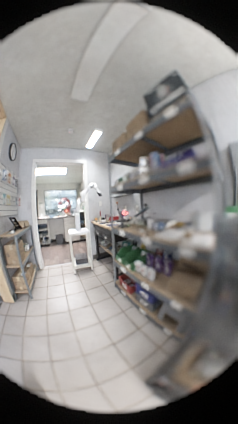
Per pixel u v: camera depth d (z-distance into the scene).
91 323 0.811
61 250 2.969
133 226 1.328
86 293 1.312
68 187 5.499
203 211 0.880
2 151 0.924
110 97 1.030
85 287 1.448
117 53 0.441
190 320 0.141
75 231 1.961
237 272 0.168
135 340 0.581
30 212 1.813
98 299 1.199
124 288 1.292
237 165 0.456
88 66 0.534
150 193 1.568
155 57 0.428
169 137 0.911
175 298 0.599
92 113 1.297
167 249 0.691
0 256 0.832
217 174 0.337
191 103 0.394
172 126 0.733
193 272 0.668
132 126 0.988
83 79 0.677
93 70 0.588
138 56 0.456
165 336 0.541
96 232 2.246
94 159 2.515
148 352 0.426
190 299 0.508
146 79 0.728
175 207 1.202
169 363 0.120
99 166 2.578
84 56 0.419
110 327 0.764
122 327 0.755
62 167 3.222
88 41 0.289
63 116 1.240
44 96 0.791
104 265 2.144
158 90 0.588
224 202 0.661
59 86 0.730
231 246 0.212
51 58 0.360
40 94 0.737
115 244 1.625
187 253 0.547
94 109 1.221
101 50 0.379
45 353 0.336
